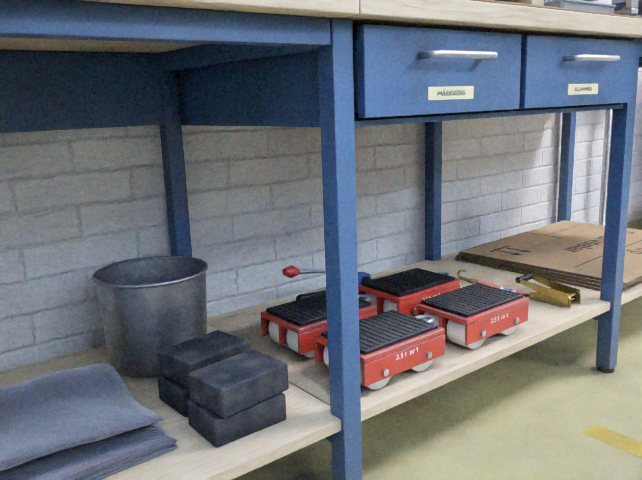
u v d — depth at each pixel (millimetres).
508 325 1384
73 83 1298
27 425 962
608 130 2648
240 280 1694
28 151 1316
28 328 1370
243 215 1669
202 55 1249
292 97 1094
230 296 1682
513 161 2379
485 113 1187
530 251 2038
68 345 1430
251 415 1023
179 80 1430
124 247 1478
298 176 1762
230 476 941
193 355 1112
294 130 1729
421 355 1214
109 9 724
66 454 954
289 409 1109
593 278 1737
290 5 823
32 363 1387
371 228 1969
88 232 1420
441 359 1298
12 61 1222
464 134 2178
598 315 1648
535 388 1585
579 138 2643
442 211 2167
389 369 1163
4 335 1342
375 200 1961
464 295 1424
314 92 1043
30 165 1323
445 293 1444
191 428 1056
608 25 1313
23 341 1368
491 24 1086
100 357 1375
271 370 1041
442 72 1065
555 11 1190
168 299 1227
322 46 941
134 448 965
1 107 1222
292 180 1751
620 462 1255
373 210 1962
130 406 1047
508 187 2384
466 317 1304
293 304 1405
